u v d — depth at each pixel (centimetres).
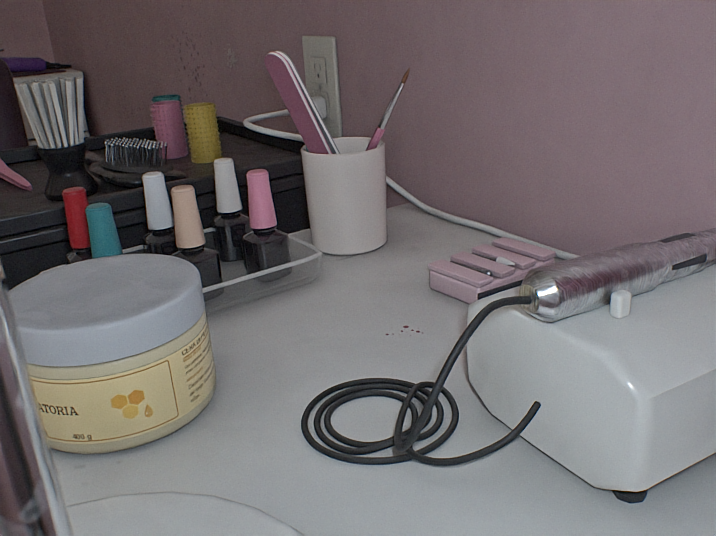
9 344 11.0
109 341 32.3
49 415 33.8
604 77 50.6
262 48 94.1
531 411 31.0
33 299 35.5
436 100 66.8
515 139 59.5
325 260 57.8
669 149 47.7
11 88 98.9
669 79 46.4
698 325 29.0
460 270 48.7
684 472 30.8
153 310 33.2
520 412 32.7
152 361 33.7
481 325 33.8
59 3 184.1
